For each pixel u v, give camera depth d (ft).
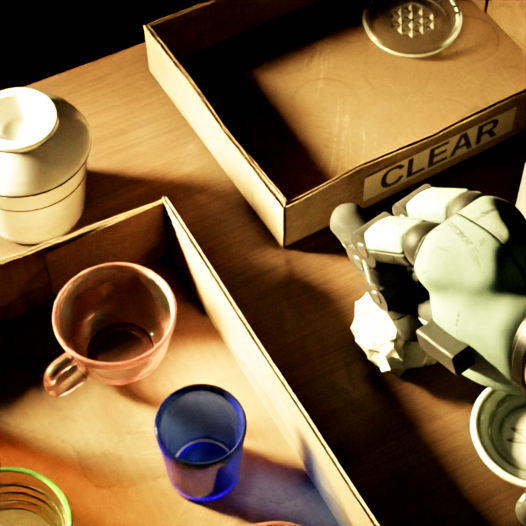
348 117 4.111
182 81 3.998
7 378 3.604
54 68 7.556
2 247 3.860
